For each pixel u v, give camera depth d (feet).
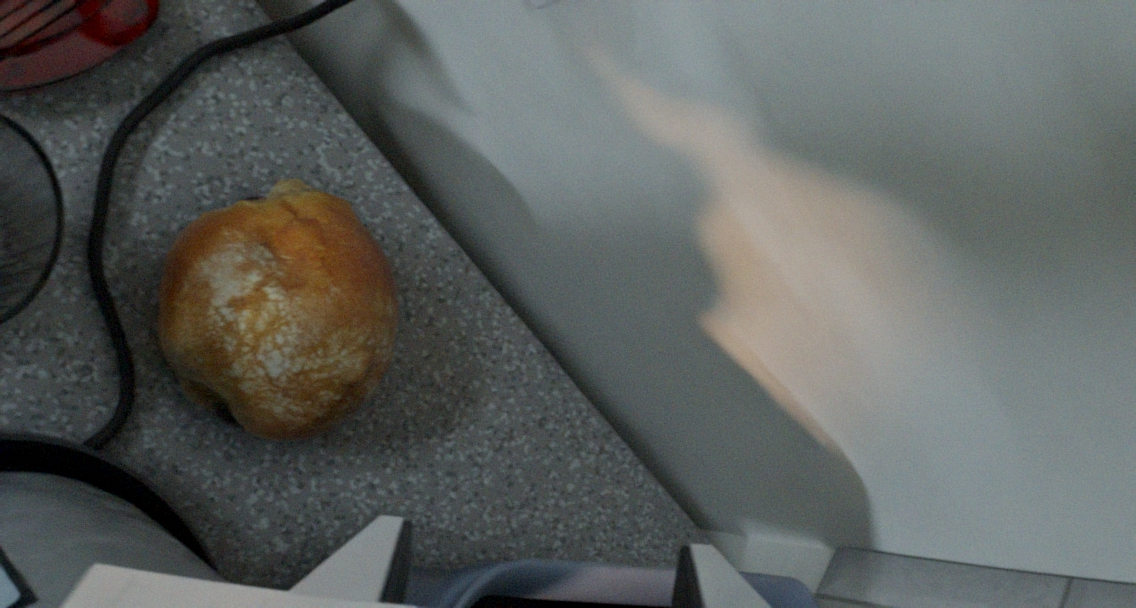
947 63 0.982
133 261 1.252
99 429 1.219
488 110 1.463
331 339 1.226
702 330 1.615
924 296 1.272
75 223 1.199
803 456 1.752
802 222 1.292
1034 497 1.471
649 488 1.881
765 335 1.532
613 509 1.819
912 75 1.019
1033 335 1.212
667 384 1.811
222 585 0.437
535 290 1.801
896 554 1.849
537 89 1.367
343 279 1.239
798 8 1.033
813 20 1.035
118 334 1.217
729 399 1.736
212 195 1.327
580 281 1.697
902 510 1.713
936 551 1.760
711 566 0.654
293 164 1.409
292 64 1.406
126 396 1.225
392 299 1.343
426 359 1.558
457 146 1.578
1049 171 1.011
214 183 1.329
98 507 0.970
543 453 1.712
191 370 1.219
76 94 1.196
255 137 1.369
